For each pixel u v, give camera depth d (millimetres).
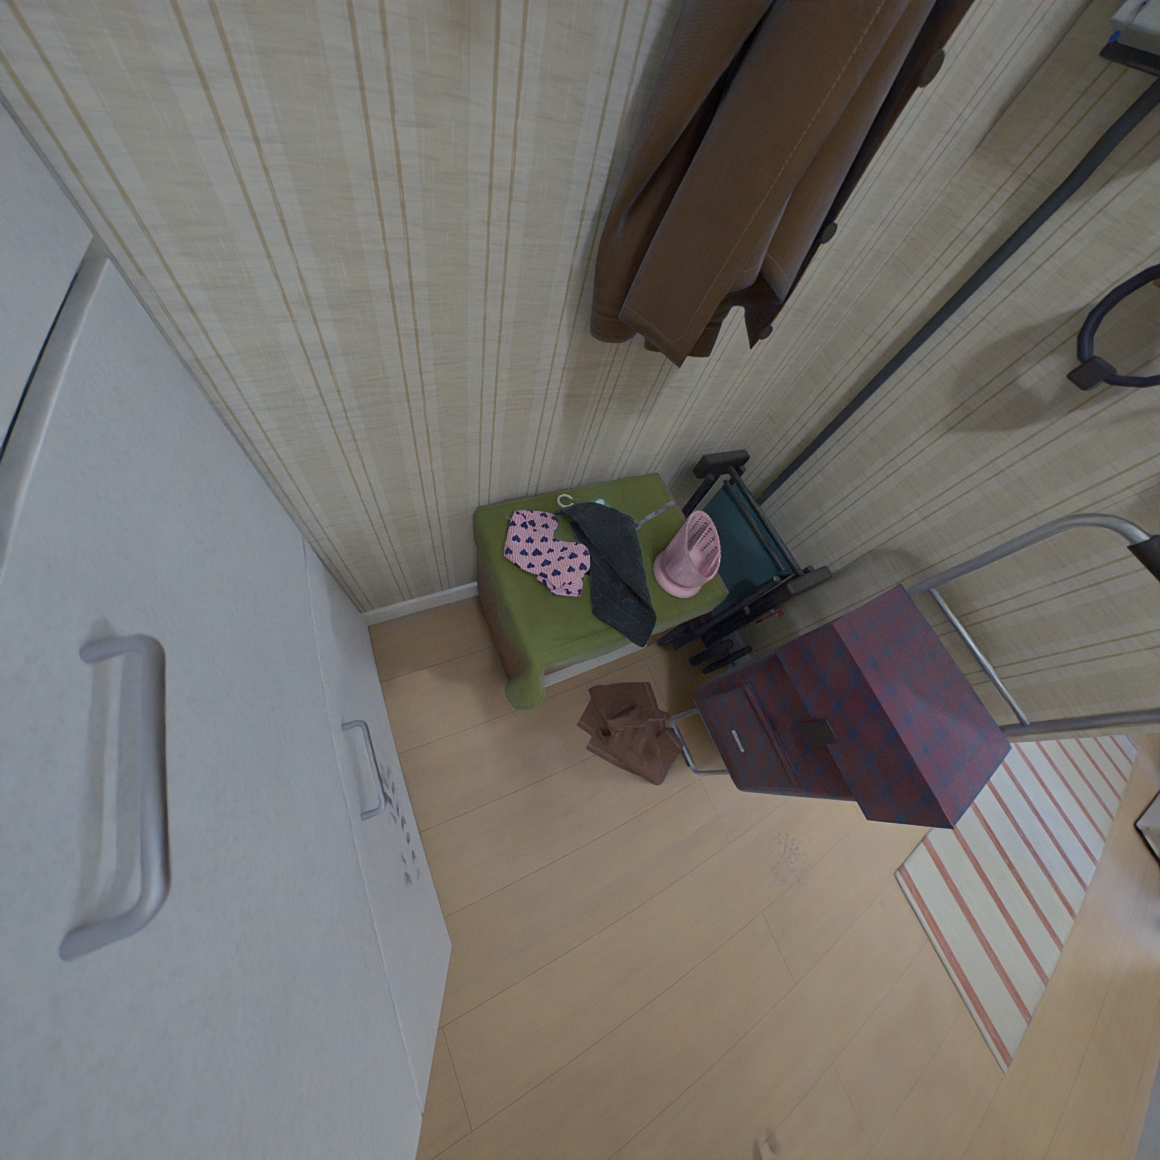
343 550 699
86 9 159
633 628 665
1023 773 1282
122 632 182
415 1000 408
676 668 1160
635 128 312
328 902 307
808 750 623
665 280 329
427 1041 394
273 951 217
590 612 668
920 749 451
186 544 262
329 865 335
